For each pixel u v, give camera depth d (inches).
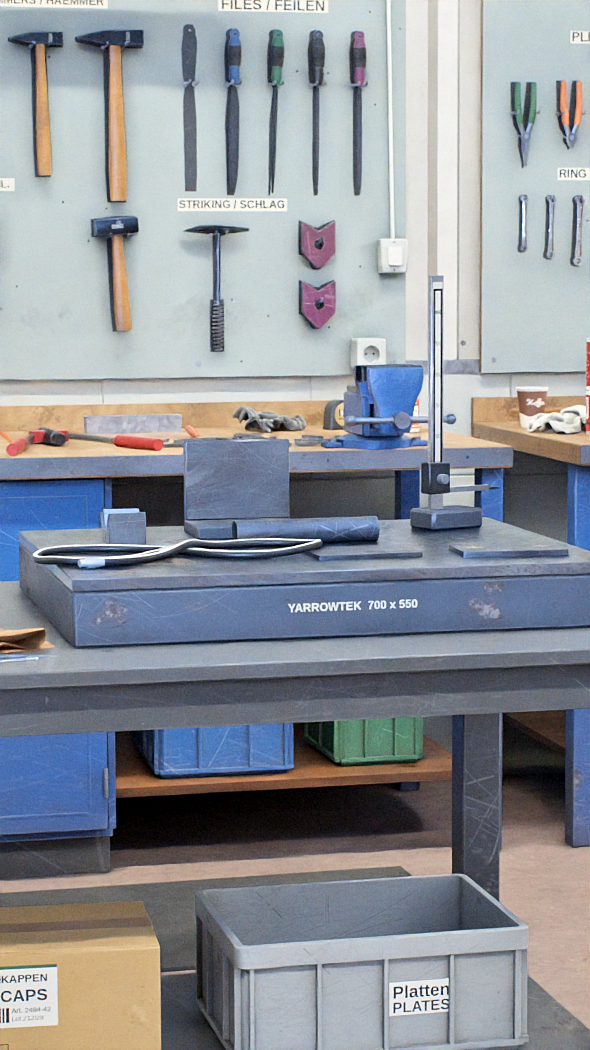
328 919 134.37
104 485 192.35
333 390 225.08
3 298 216.34
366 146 222.53
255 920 133.40
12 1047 120.25
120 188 215.95
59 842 196.18
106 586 113.95
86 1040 120.82
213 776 200.42
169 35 217.28
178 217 219.20
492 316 227.05
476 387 228.26
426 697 113.22
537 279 227.68
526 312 227.78
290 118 220.62
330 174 222.03
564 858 200.97
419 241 226.94
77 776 193.53
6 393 218.09
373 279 224.02
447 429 228.03
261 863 199.74
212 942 129.40
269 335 222.30
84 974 120.44
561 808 219.41
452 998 124.41
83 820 194.03
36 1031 120.36
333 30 220.68
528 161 226.26
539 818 215.50
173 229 219.21
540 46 225.35
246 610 115.64
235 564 118.95
